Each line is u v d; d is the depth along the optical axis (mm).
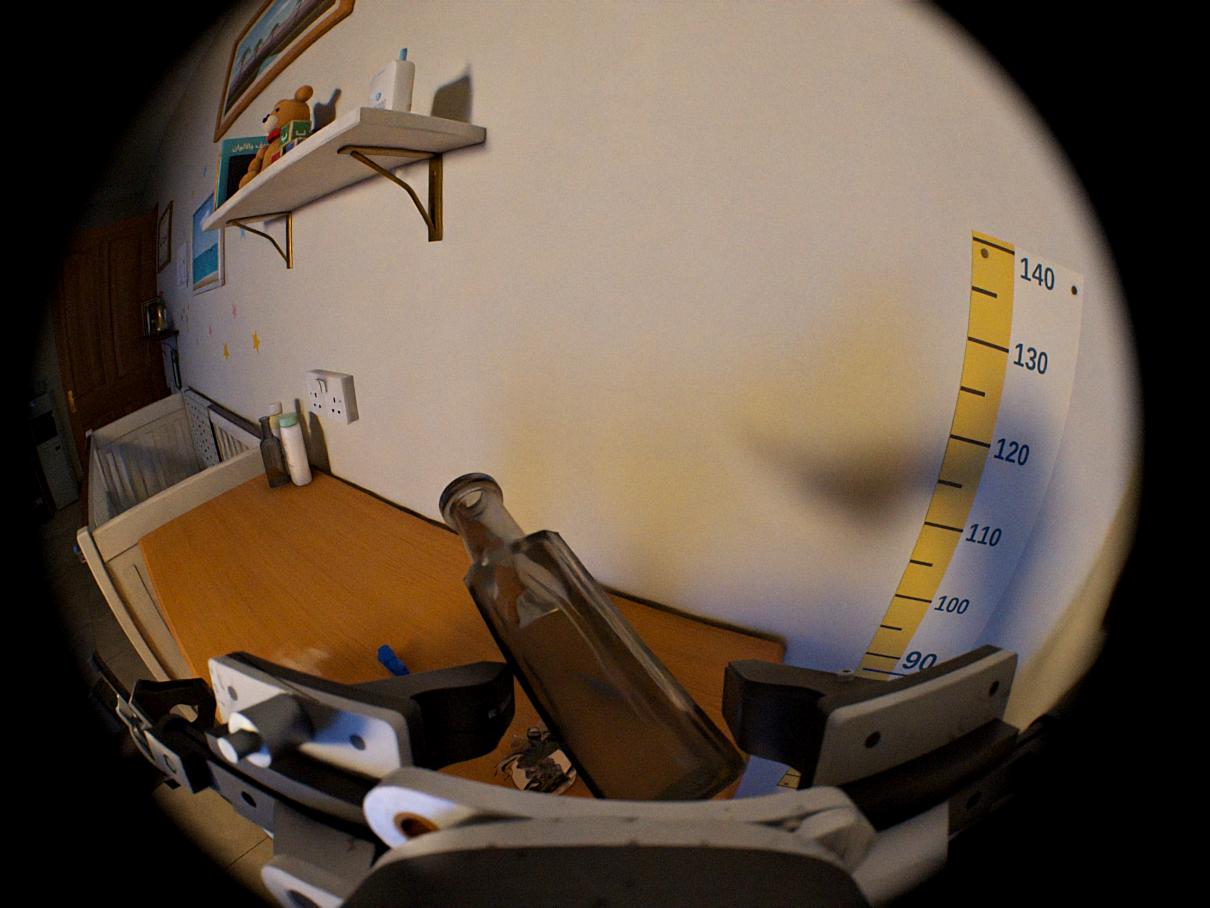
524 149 470
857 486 419
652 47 352
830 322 384
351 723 52
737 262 410
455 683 98
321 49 564
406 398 713
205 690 217
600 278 487
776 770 603
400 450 767
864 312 363
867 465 407
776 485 466
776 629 520
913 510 391
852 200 330
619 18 349
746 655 490
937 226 292
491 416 632
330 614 533
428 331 640
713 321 443
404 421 735
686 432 499
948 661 54
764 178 365
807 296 387
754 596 522
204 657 398
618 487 567
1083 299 206
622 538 591
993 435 317
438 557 673
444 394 665
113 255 1466
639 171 421
